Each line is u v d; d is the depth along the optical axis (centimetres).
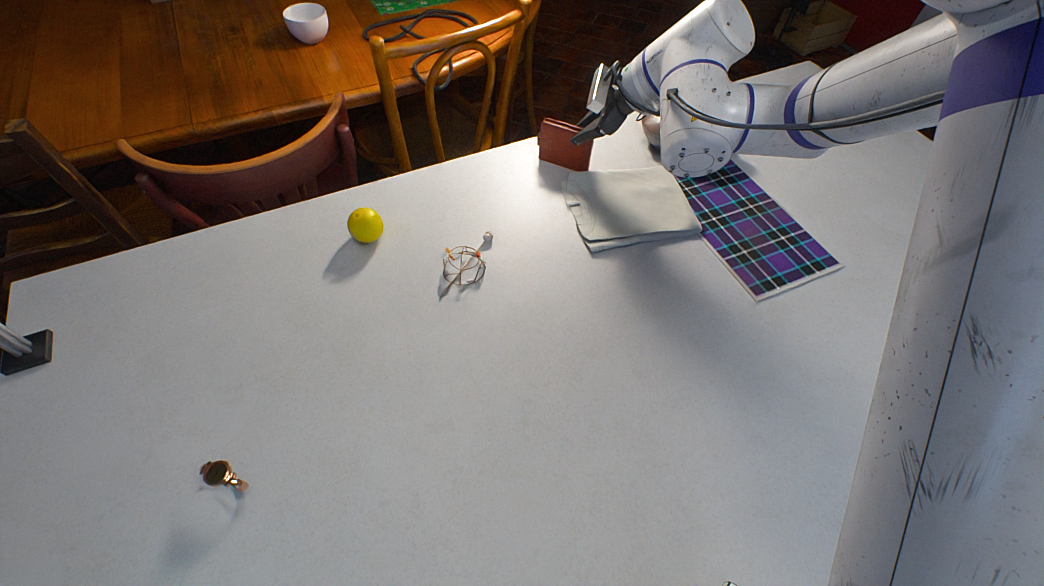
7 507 61.7
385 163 136.4
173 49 118.5
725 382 75.8
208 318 79.1
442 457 67.4
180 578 58.0
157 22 125.8
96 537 60.1
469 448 68.3
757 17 282.6
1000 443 18.0
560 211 96.4
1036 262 17.0
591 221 93.6
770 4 277.3
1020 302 17.4
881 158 110.1
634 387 74.7
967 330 18.9
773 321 82.8
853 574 24.0
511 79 128.2
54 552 59.0
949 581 19.6
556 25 290.4
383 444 68.2
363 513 62.9
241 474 65.1
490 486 65.4
